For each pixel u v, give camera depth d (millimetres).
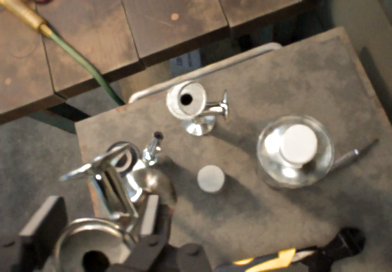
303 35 773
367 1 461
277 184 347
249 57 582
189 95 402
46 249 165
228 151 474
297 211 442
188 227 461
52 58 611
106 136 510
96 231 165
